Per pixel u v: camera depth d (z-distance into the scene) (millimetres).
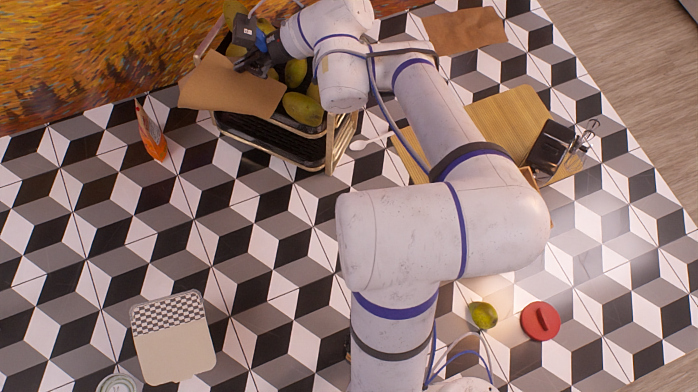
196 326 1334
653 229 1703
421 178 1715
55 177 1645
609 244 1675
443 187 784
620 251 1669
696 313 1610
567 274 1630
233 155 1709
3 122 1635
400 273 756
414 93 1090
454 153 876
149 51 1635
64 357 1456
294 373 1477
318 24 1255
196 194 1653
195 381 1454
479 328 1554
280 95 1436
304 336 1515
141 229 1601
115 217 1610
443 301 1576
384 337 869
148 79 1732
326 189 1685
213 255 1585
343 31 1240
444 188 781
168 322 1330
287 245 1610
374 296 810
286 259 1594
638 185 1758
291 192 1674
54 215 1601
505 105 1836
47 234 1578
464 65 1892
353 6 1221
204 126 1741
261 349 1495
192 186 1662
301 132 1467
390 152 1747
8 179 1633
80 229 1590
